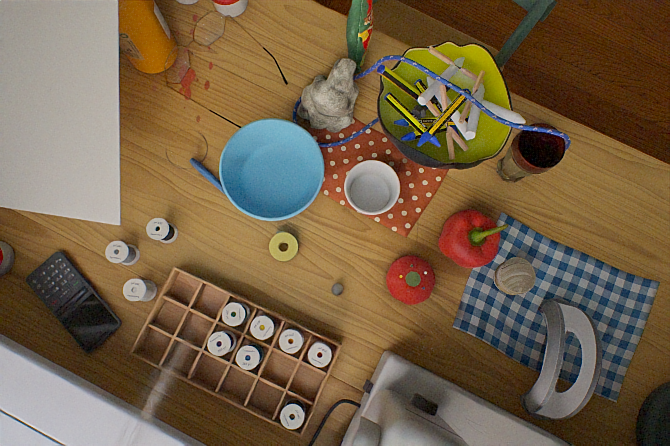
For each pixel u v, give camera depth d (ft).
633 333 2.317
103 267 2.357
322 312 2.328
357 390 2.267
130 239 2.382
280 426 2.144
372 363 2.289
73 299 2.278
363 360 2.291
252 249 2.378
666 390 2.221
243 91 2.520
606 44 5.227
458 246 2.154
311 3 2.610
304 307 2.332
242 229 2.395
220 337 2.147
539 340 2.308
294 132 2.308
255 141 2.356
